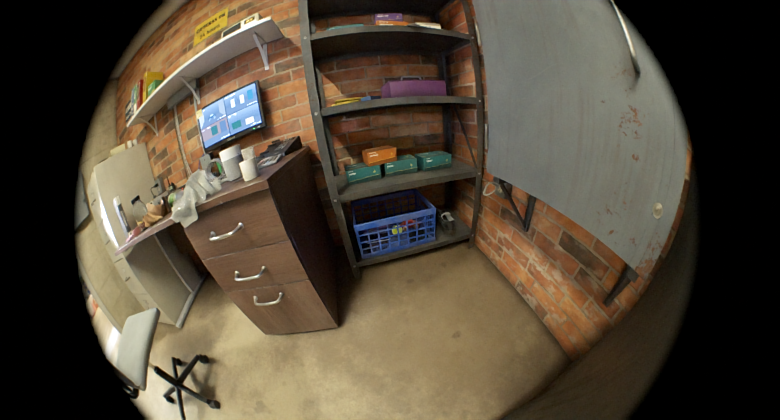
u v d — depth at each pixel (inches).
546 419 4.89
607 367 3.96
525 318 26.76
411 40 26.80
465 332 27.92
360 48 28.94
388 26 19.91
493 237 39.03
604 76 3.99
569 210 11.50
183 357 18.62
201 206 14.86
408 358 25.64
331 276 37.84
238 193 15.75
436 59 35.19
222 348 24.81
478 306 31.90
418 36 24.77
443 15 26.82
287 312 26.42
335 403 19.25
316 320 28.71
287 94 32.64
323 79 33.10
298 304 25.95
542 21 5.78
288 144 32.16
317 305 26.84
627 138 4.39
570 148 9.94
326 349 27.90
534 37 7.75
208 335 26.68
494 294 33.35
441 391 19.87
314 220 34.77
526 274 29.56
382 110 39.64
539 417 6.12
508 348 23.07
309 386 21.50
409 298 36.44
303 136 38.35
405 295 37.22
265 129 34.98
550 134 11.52
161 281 25.94
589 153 8.24
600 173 7.69
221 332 28.35
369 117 39.84
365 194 33.51
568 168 10.73
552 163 12.32
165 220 13.53
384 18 22.29
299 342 28.95
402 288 38.92
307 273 23.88
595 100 5.88
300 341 29.16
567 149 10.28
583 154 8.84
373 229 48.72
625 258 5.91
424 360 24.94
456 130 43.15
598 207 8.43
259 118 30.85
